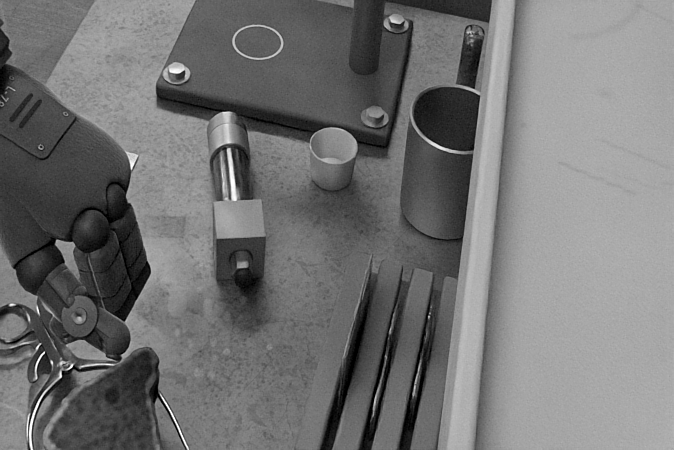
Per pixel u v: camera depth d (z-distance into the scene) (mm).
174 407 623
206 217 733
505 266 254
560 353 237
